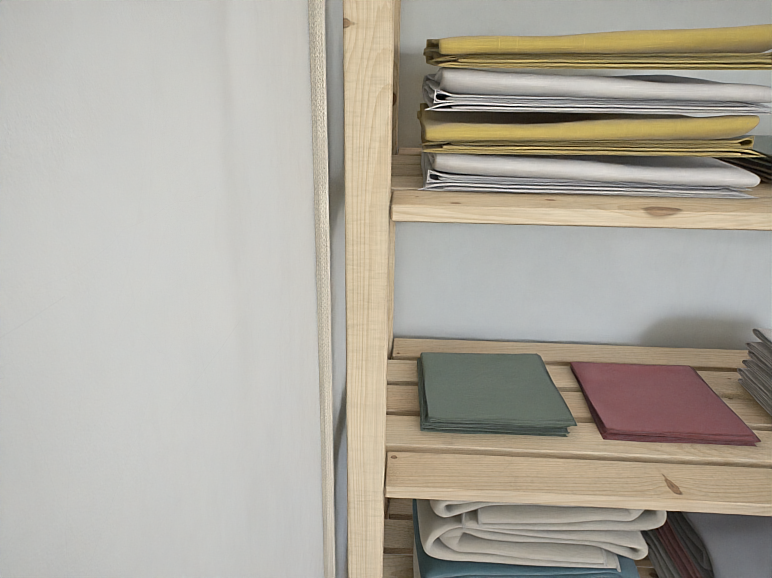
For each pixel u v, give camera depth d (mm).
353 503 701
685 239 998
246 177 328
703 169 608
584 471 723
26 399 142
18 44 136
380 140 545
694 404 856
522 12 881
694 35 554
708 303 1038
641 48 562
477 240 1012
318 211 232
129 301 192
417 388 897
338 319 822
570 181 631
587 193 622
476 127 593
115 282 183
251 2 329
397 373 938
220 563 303
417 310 1065
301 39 482
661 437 788
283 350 445
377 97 531
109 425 182
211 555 287
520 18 884
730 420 819
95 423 174
